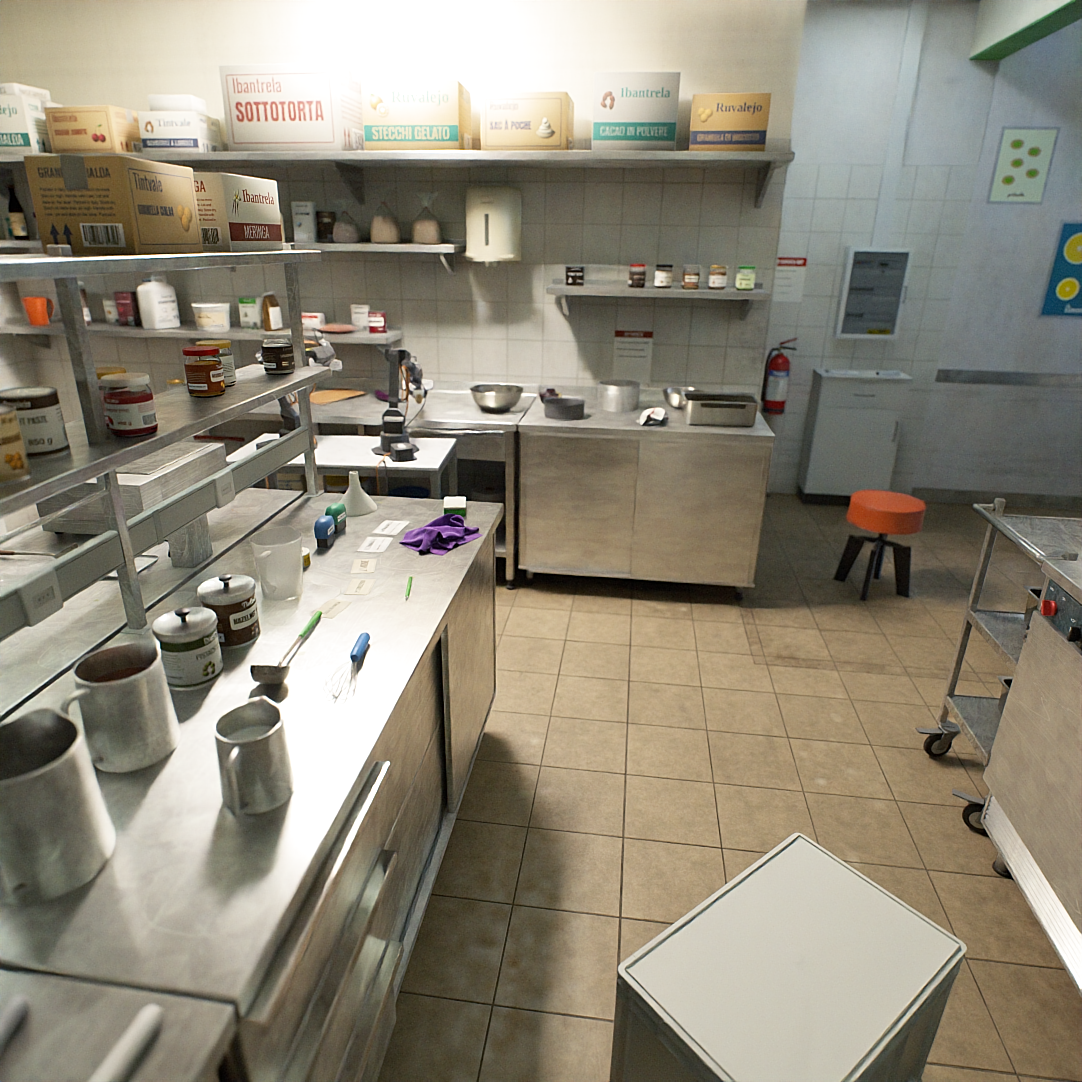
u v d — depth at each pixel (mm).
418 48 3680
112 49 3869
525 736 2772
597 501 3690
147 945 916
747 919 1531
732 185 3709
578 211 3851
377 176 3919
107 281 4332
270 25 3729
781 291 5007
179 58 3843
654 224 3825
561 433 3551
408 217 3975
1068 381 4966
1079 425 5065
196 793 1170
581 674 3175
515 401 3763
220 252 1841
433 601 1804
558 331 4092
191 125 3644
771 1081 1231
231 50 3796
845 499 5247
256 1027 925
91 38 3862
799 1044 1290
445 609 1767
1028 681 1945
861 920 1531
